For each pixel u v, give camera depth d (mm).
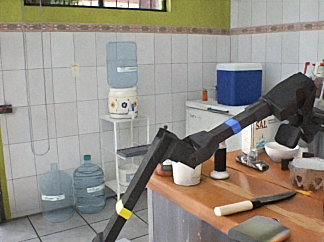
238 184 1013
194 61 3643
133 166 3213
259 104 727
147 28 3286
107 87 3148
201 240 949
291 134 758
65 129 2985
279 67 3349
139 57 3283
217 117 3177
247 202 836
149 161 678
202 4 3604
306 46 3064
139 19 3231
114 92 2914
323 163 993
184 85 3614
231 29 3842
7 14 2599
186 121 3590
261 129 1301
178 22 3472
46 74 2831
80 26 2930
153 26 3319
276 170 1126
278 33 3310
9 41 2634
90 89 3061
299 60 3146
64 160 3017
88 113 3082
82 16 2931
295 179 983
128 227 2689
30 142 2833
